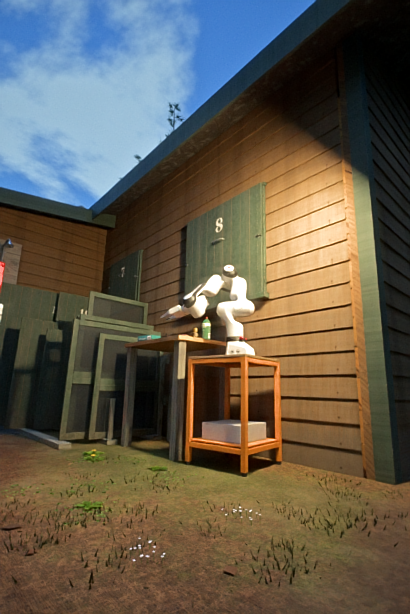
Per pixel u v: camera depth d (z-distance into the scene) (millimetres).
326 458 1953
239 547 961
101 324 2839
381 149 2326
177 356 2232
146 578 793
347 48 2279
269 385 2336
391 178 2385
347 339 1973
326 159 2284
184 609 684
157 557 892
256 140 2834
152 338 2647
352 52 2244
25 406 3232
